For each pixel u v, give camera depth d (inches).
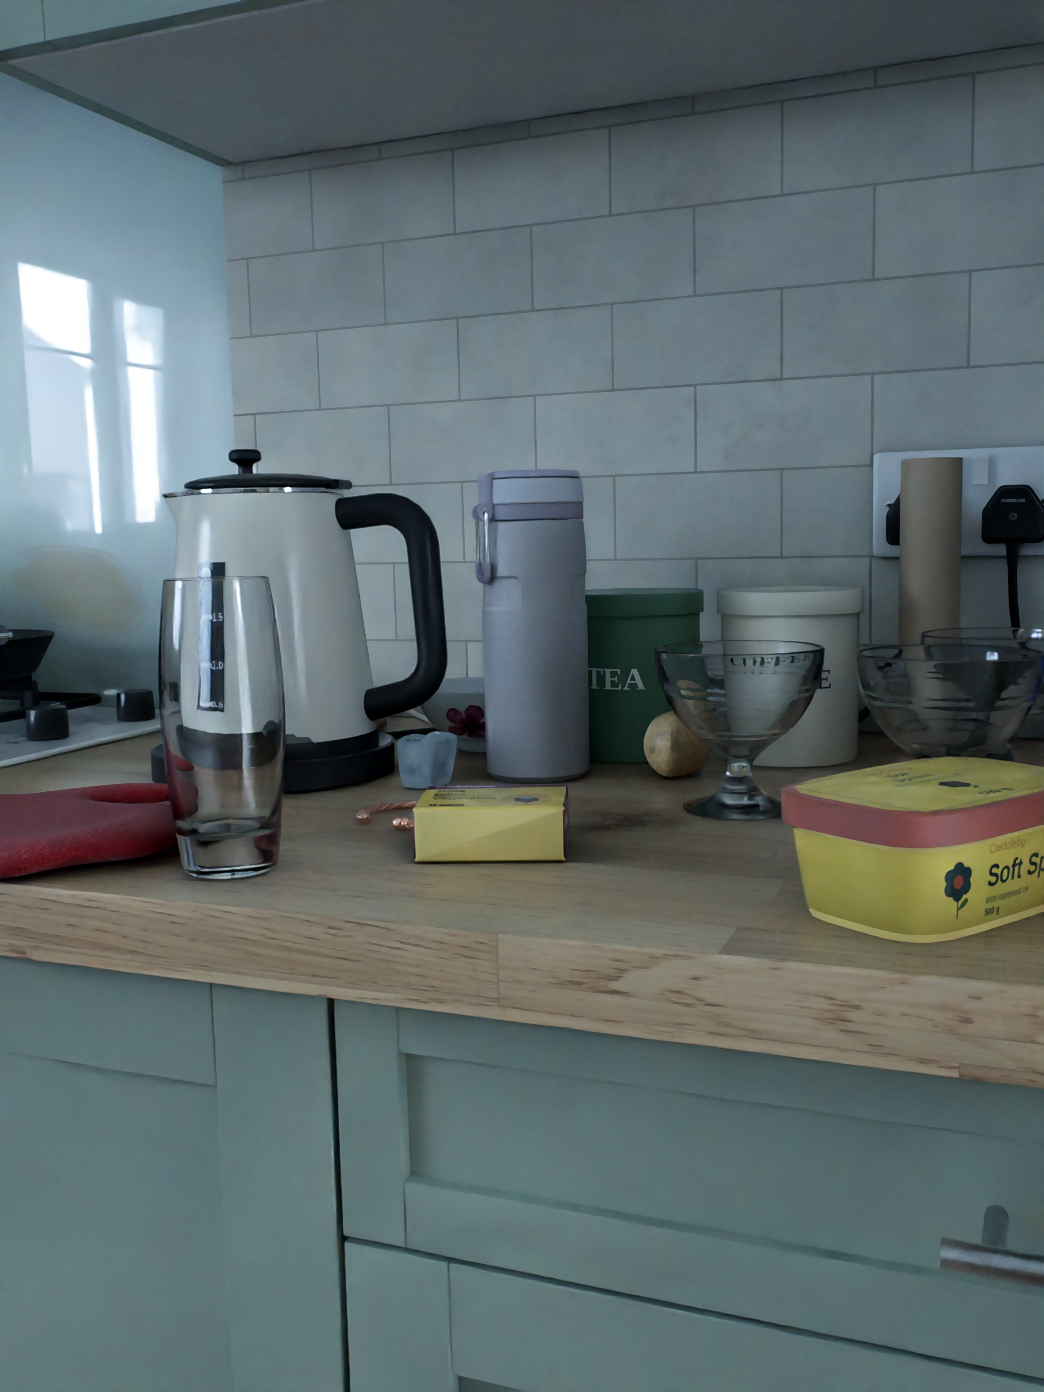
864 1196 22.66
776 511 43.85
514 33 37.44
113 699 55.23
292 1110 26.61
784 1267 23.05
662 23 36.95
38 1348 30.55
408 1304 26.12
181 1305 28.76
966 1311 21.93
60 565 55.42
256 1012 26.65
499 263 46.44
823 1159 22.86
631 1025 21.86
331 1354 26.99
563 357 45.98
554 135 45.13
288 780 35.39
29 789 37.03
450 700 40.24
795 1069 22.53
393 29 36.95
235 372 51.03
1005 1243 20.51
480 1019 24.73
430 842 27.47
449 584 48.69
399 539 49.24
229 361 51.12
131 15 36.24
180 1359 28.96
